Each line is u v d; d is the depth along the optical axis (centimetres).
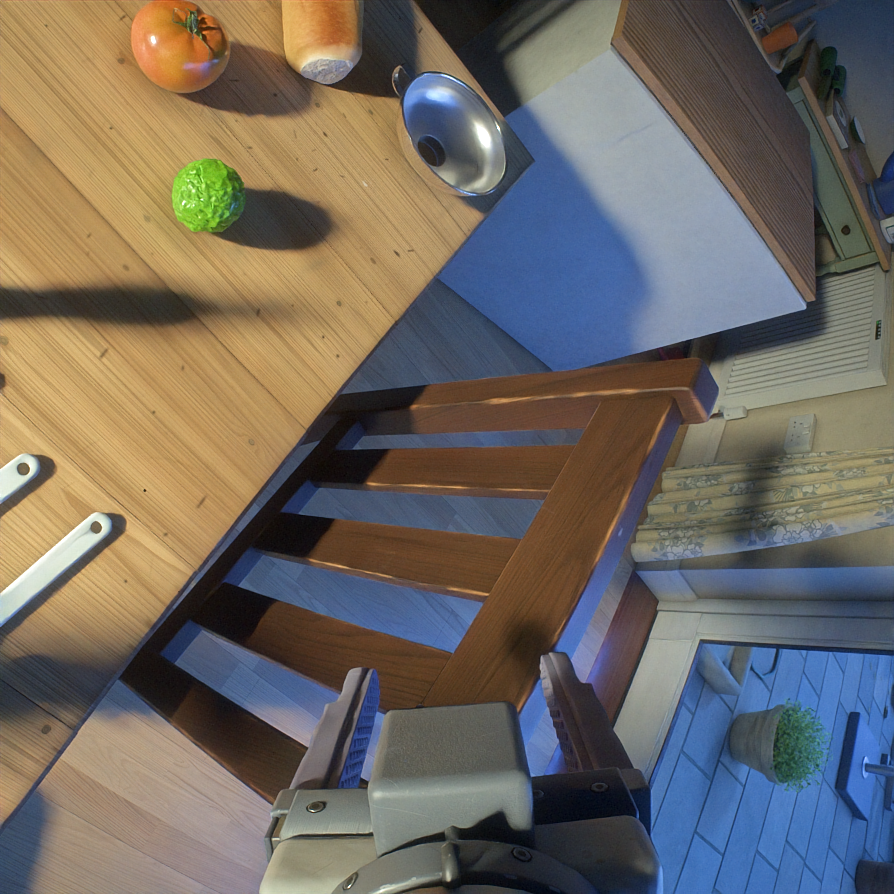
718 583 188.9
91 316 43.5
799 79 174.4
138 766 105.8
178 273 48.1
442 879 9.9
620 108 106.3
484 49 151.1
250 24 55.1
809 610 169.3
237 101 53.3
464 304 173.4
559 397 55.2
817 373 198.7
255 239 52.8
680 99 105.3
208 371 48.7
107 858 99.3
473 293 169.8
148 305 46.3
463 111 66.5
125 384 44.5
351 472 67.2
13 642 37.3
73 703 39.0
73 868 95.7
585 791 13.9
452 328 169.4
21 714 36.8
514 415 60.0
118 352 44.5
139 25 43.6
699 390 47.6
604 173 120.8
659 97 103.7
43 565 38.7
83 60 44.9
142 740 107.1
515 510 174.2
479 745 12.7
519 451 54.3
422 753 12.5
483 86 135.4
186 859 107.6
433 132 65.7
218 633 56.2
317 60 54.8
